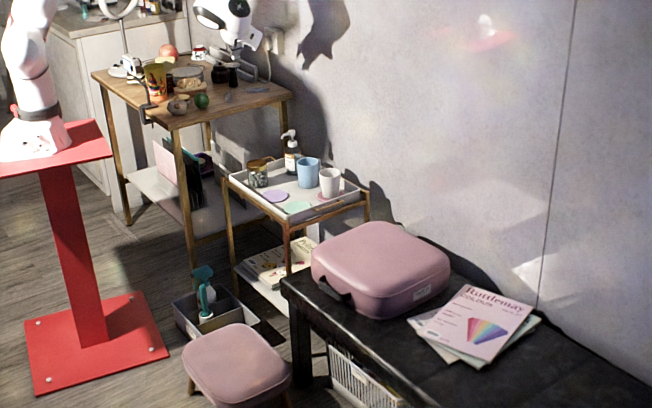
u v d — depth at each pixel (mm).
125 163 3483
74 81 3352
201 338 2364
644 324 1796
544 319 2076
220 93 2813
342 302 2145
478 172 2111
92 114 3298
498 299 2103
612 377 1834
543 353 1922
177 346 2656
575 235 1888
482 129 2044
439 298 2149
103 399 2426
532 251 2031
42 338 2698
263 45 2792
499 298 2107
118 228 3422
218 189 3180
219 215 2976
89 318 2597
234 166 2984
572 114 1778
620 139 1689
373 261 2173
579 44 1701
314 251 2231
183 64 3148
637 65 1597
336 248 2230
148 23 3286
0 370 2568
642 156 1656
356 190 2466
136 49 3303
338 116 2612
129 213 3411
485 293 2131
